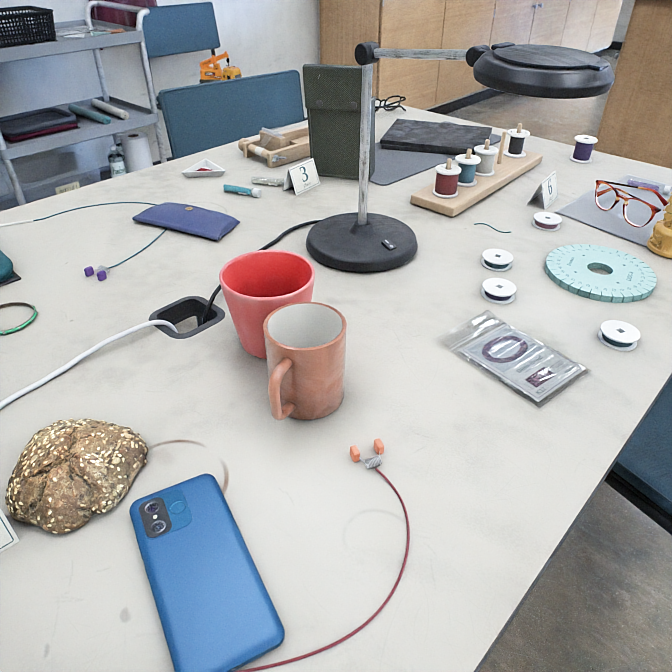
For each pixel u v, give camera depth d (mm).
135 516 470
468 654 393
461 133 1266
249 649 385
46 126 2151
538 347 665
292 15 3229
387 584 434
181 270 813
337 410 586
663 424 949
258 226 930
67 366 629
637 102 2897
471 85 4054
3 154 1982
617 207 997
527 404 596
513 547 460
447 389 613
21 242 877
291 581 435
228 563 436
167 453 537
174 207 932
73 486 471
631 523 1334
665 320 722
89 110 2335
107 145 2736
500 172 1081
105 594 426
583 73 502
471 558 452
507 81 514
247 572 430
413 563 448
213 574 429
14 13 2105
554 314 731
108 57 2570
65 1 2349
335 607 419
